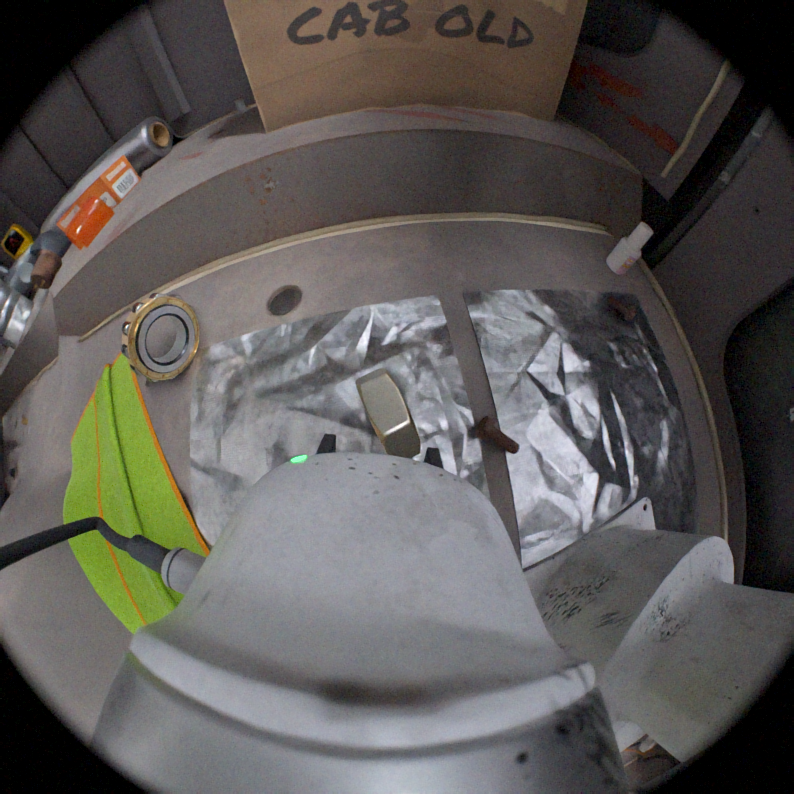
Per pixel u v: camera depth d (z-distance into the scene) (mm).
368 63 112
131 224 130
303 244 199
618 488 130
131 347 109
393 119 149
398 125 142
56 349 176
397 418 105
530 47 82
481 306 171
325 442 83
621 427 143
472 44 91
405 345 163
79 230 161
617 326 167
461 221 204
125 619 84
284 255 196
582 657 54
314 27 62
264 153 136
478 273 184
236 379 159
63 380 174
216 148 168
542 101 149
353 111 163
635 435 140
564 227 207
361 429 148
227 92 228
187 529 128
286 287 186
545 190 183
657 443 137
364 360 160
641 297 181
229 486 137
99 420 151
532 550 123
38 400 167
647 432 140
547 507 131
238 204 161
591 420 145
